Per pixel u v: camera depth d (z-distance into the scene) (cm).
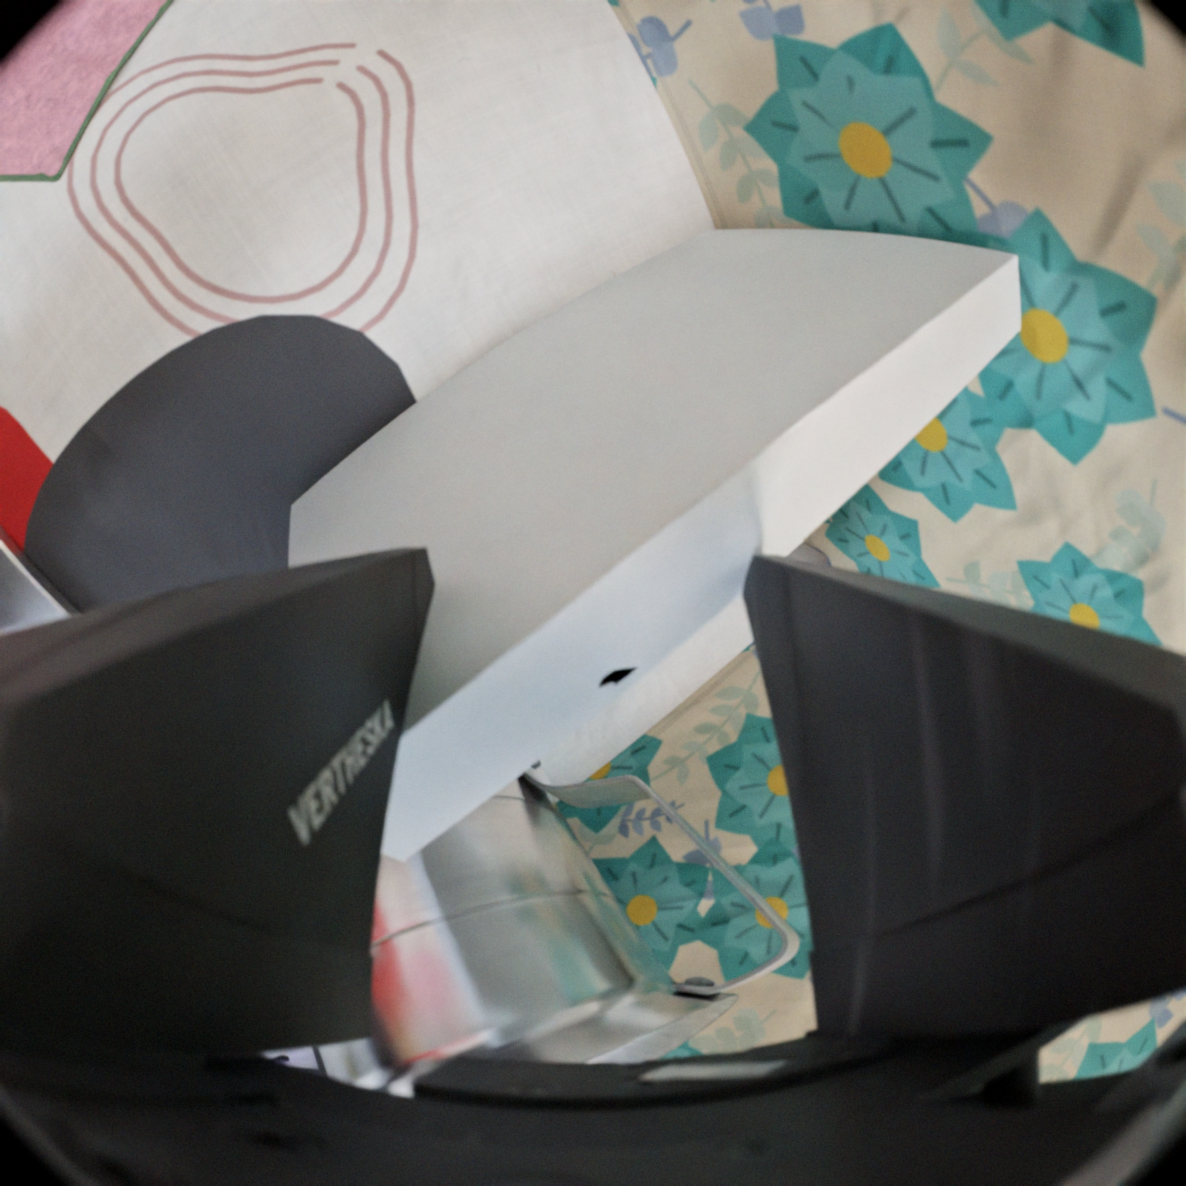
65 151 6.1
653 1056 20.6
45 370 11.1
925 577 29.0
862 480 11.7
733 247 19.5
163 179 10.4
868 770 5.7
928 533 26.3
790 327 12.5
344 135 13.5
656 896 32.6
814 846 6.9
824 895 6.3
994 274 10.9
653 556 9.4
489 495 12.7
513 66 14.6
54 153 5.7
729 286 16.1
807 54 11.0
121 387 13.8
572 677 9.9
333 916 5.1
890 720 5.4
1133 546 13.6
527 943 14.8
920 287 11.6
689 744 39.5
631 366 14.4
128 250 11.2
